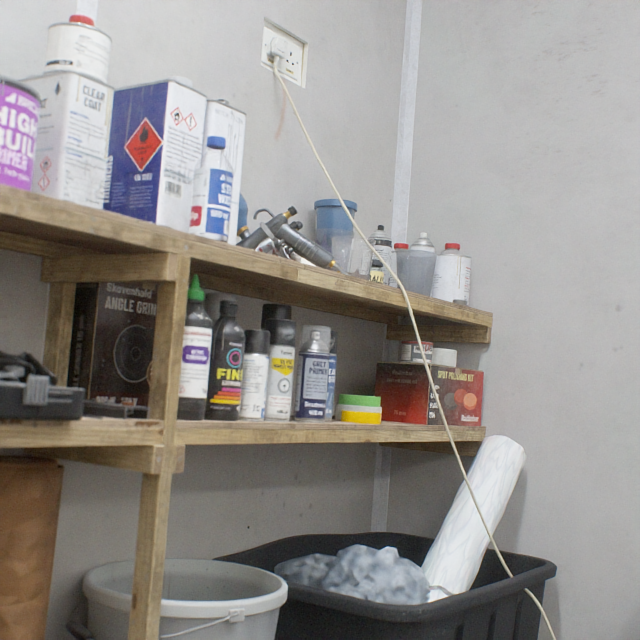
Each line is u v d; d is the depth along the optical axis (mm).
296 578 2057
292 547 2211
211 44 1993
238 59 2069
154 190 1604
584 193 2347
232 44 2051
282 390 1729
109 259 1528
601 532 2232
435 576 2030
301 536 2254
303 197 2283
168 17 1884
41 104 1465
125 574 1777
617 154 2308
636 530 2185
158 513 1435
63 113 1433
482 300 2484
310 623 1763
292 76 2256
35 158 1460
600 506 2240
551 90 2430
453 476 2479
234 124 1757
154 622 1433
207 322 1539
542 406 2353
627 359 2239
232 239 1757
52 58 1460
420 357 2272
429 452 2529
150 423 1419
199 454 1985
